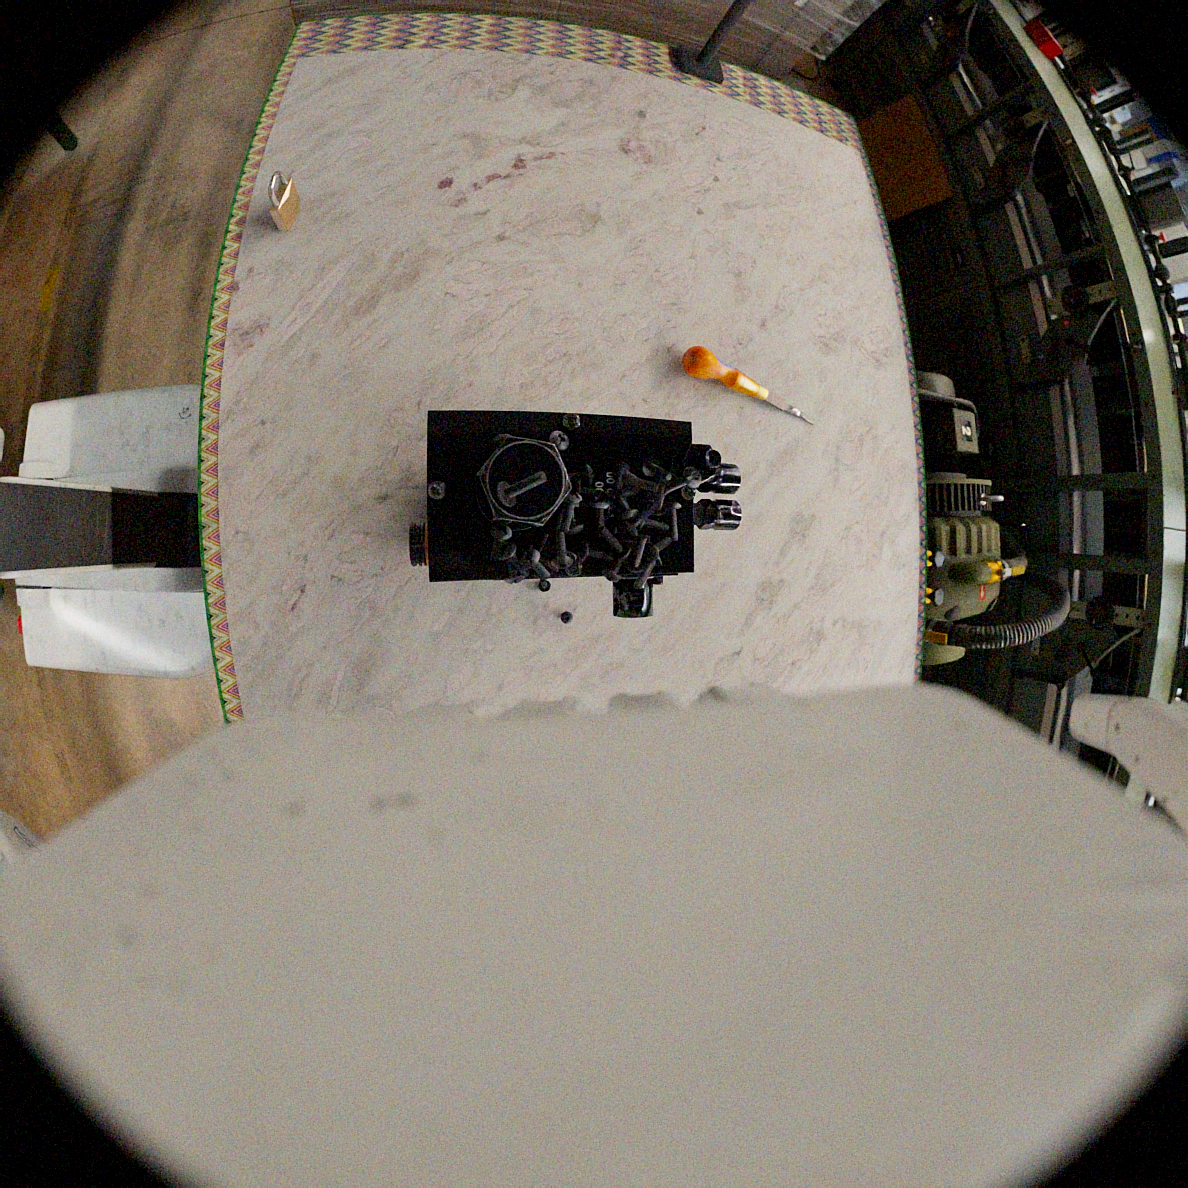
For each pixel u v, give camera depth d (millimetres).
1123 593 1322
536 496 202
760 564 485
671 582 457
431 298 365
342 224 330
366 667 385
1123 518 1294
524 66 347
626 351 422
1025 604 1172
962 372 1244
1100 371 974
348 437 361
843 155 477
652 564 266
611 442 261
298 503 354
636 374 427
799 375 479
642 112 393
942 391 909
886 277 510
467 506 242
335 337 346
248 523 342
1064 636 1049
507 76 345
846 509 513
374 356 358
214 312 307
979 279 1074
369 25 282
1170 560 723
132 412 556
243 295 312
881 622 547
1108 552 1170
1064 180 925
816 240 472
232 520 337
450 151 346
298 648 365
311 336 339
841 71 1203
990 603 951
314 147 304
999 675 1234
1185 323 2468
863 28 995
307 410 347
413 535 237
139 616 598
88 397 520
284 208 288
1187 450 822
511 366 394
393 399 368
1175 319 684
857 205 488
